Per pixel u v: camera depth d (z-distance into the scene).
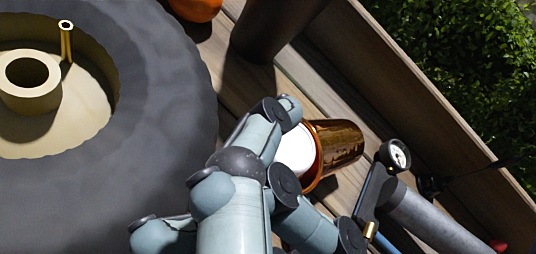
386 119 0.471
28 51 0.175
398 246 0.376
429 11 2.430
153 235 0.093
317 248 0.095
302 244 0.095
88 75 0.218
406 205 0.340
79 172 0.161
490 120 2.451
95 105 0.211
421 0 2.248
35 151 0.182
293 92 0.394
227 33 0.377
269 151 0.095
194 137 0.205
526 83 2.135
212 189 0.073
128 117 0.192
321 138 0.278
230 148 0.086
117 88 0.220
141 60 0.210
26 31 0.204
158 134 0.192
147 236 0.092
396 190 0.341
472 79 2.369
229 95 0.338
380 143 0.445
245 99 0.348
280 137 0.107
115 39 0.210
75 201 0.154
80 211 0.153
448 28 2.194
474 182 0.454
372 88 0.451
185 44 0.234
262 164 0.088
